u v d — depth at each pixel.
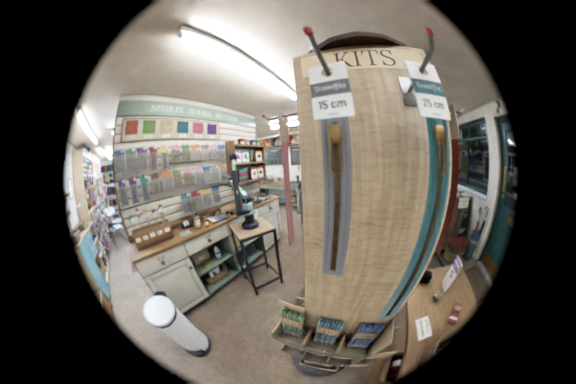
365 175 0.158
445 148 0.065
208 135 1.525
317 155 0.182
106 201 1.485
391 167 0.141
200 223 1.201
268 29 0.511
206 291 1.007
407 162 0.130
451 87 0.554
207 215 1.481
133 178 0.693
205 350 0.350
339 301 0.199
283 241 2.430
